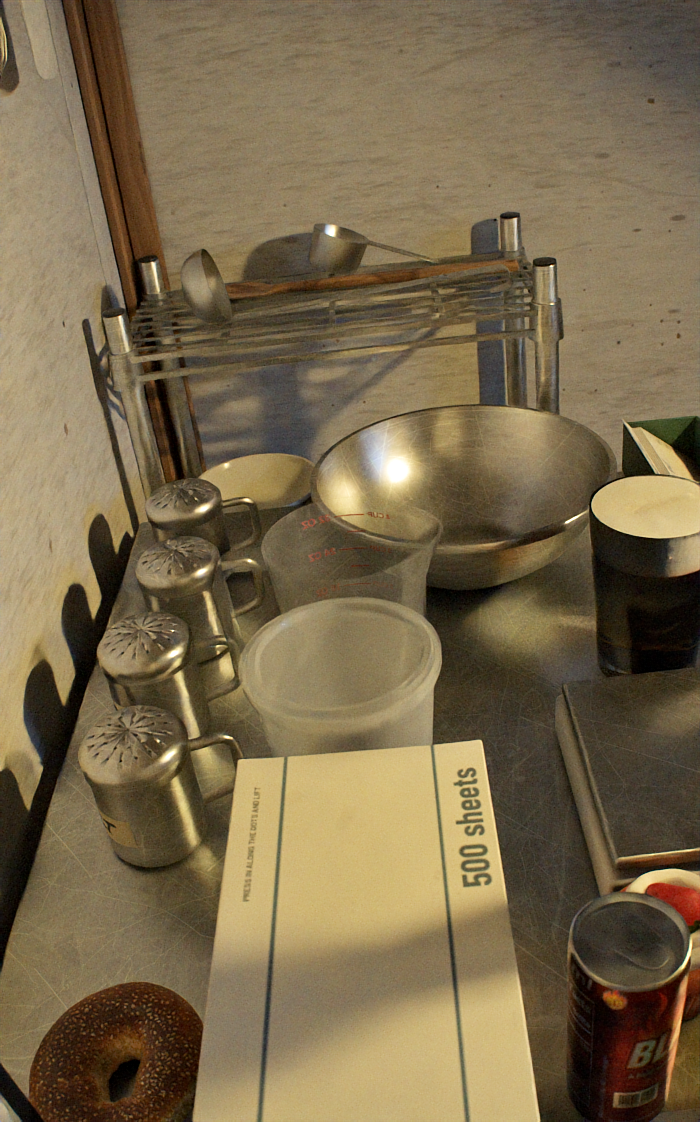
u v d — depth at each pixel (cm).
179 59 105.1
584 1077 43.6
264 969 41.7
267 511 103.5
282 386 125.8
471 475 97.7
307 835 48.1
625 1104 43.2
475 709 73.1
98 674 82.5
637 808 56.3
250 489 123.5
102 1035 49.9
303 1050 38.1
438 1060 37.0
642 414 127.7
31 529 78.1
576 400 126.7
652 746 60.4
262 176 112.0
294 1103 36.1
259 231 115.4
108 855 64.8
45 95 90.6
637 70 105.3
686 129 108.7
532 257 117.0
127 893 61.8
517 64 105.3
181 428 124.2
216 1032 39.2
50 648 79.6
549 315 94.8
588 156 110.6
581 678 74.5
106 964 57.2
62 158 94.9
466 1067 36.6
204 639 73.1
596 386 125.7
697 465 99.7
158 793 60.3
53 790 76.5
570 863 59.6
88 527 93.4
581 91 106.7
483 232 115.4
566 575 86.6
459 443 98.0
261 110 108.1
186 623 72.7
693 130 108.7
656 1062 41.7
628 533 65.3
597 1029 41.0
